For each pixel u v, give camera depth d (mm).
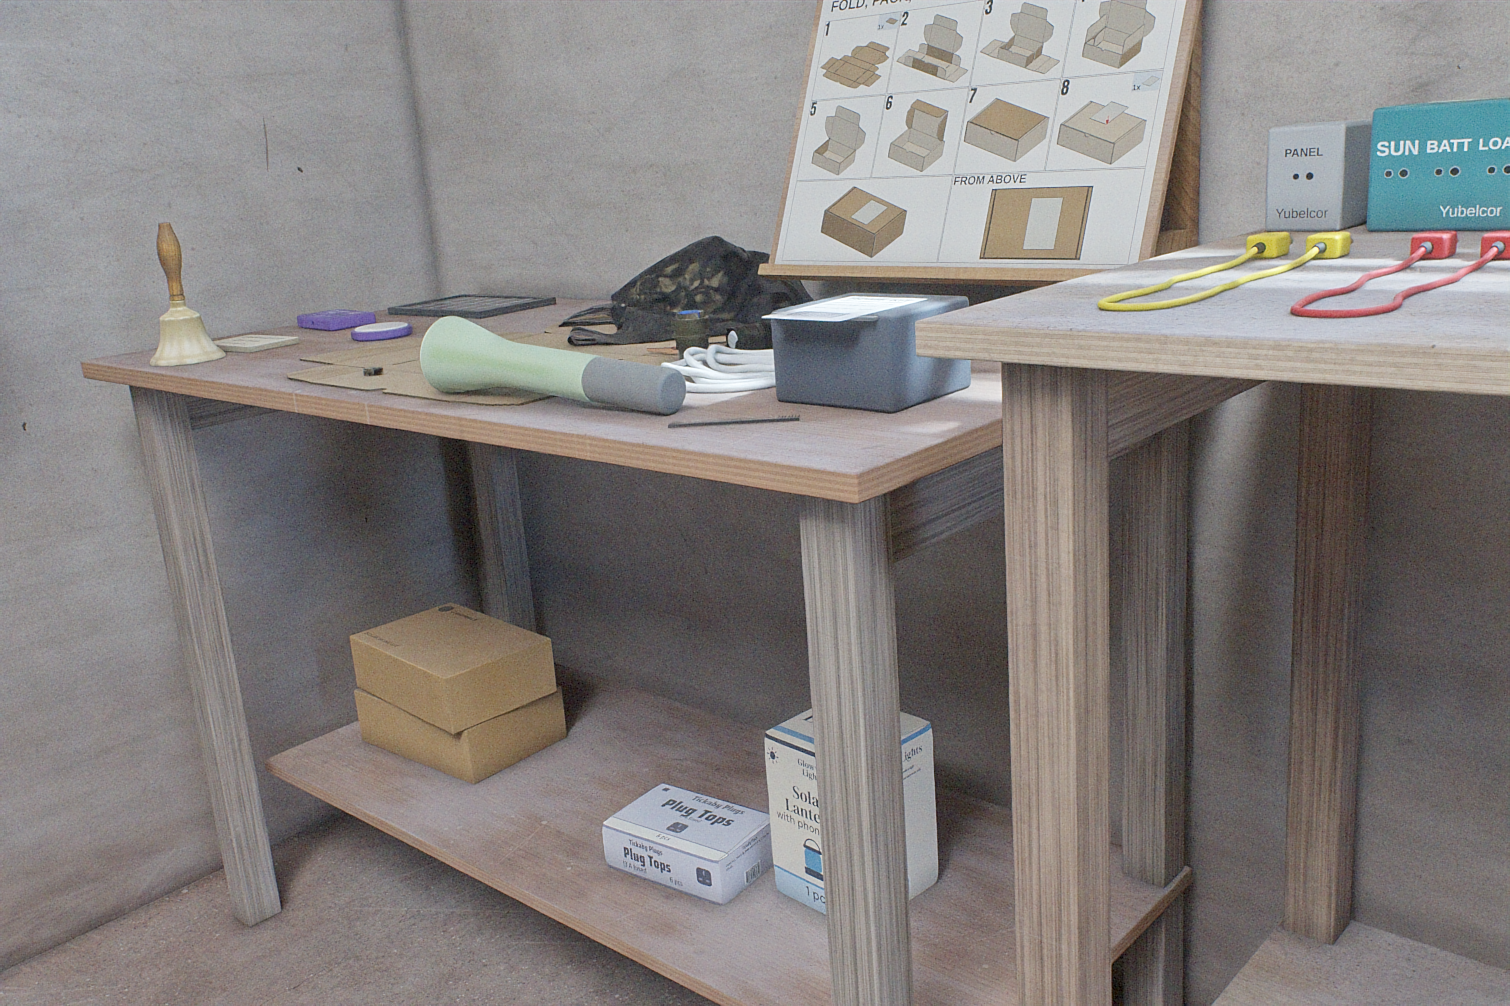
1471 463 1183
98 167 1742
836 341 1042
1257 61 1218
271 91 1899
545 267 1954
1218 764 1419
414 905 1855
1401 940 1297
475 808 1688
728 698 1920
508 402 1169
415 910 1843
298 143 1939
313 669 2061
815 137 1441
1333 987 1237
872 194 1380
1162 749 1368
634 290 1566
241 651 1970
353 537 2085
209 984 1715
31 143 1680
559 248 1923
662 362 1313
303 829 2083
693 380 1206
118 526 1816
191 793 1940
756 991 1291
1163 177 1174
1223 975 1480
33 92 1674
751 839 1463
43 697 1772
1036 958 910
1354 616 1224
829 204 1416
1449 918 1296
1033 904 900
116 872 1873
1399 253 935
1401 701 1275
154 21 1771
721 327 1456
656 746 1819
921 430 964
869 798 985
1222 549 1356
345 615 2091
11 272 1681
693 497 1866
